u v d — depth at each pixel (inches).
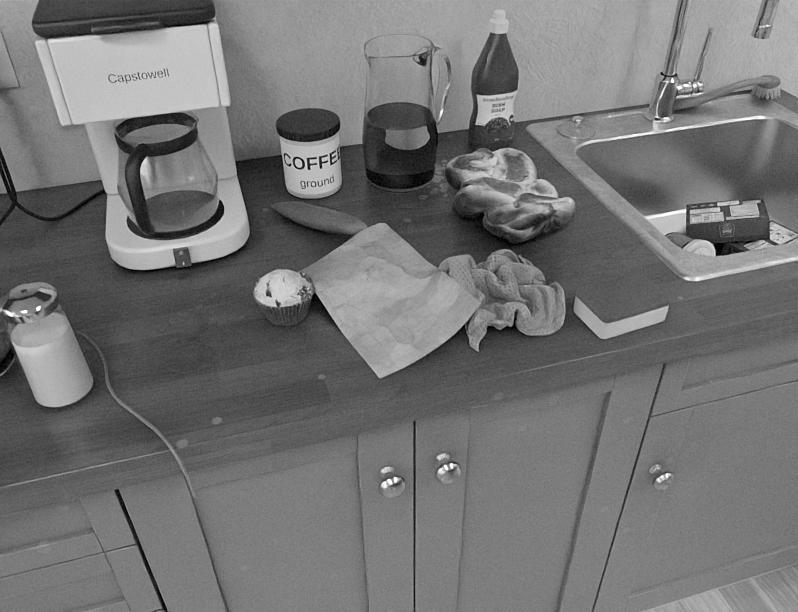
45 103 42.35
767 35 41.22
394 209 42.67
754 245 48.35
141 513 32.22
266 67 44.82
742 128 52.57
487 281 34.59
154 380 31.39
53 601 34.54
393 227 41.09
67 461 27.88
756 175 54.55
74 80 30.89
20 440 28.75
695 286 36.38
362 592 42.00
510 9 47.16
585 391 36.30
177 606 37.10
